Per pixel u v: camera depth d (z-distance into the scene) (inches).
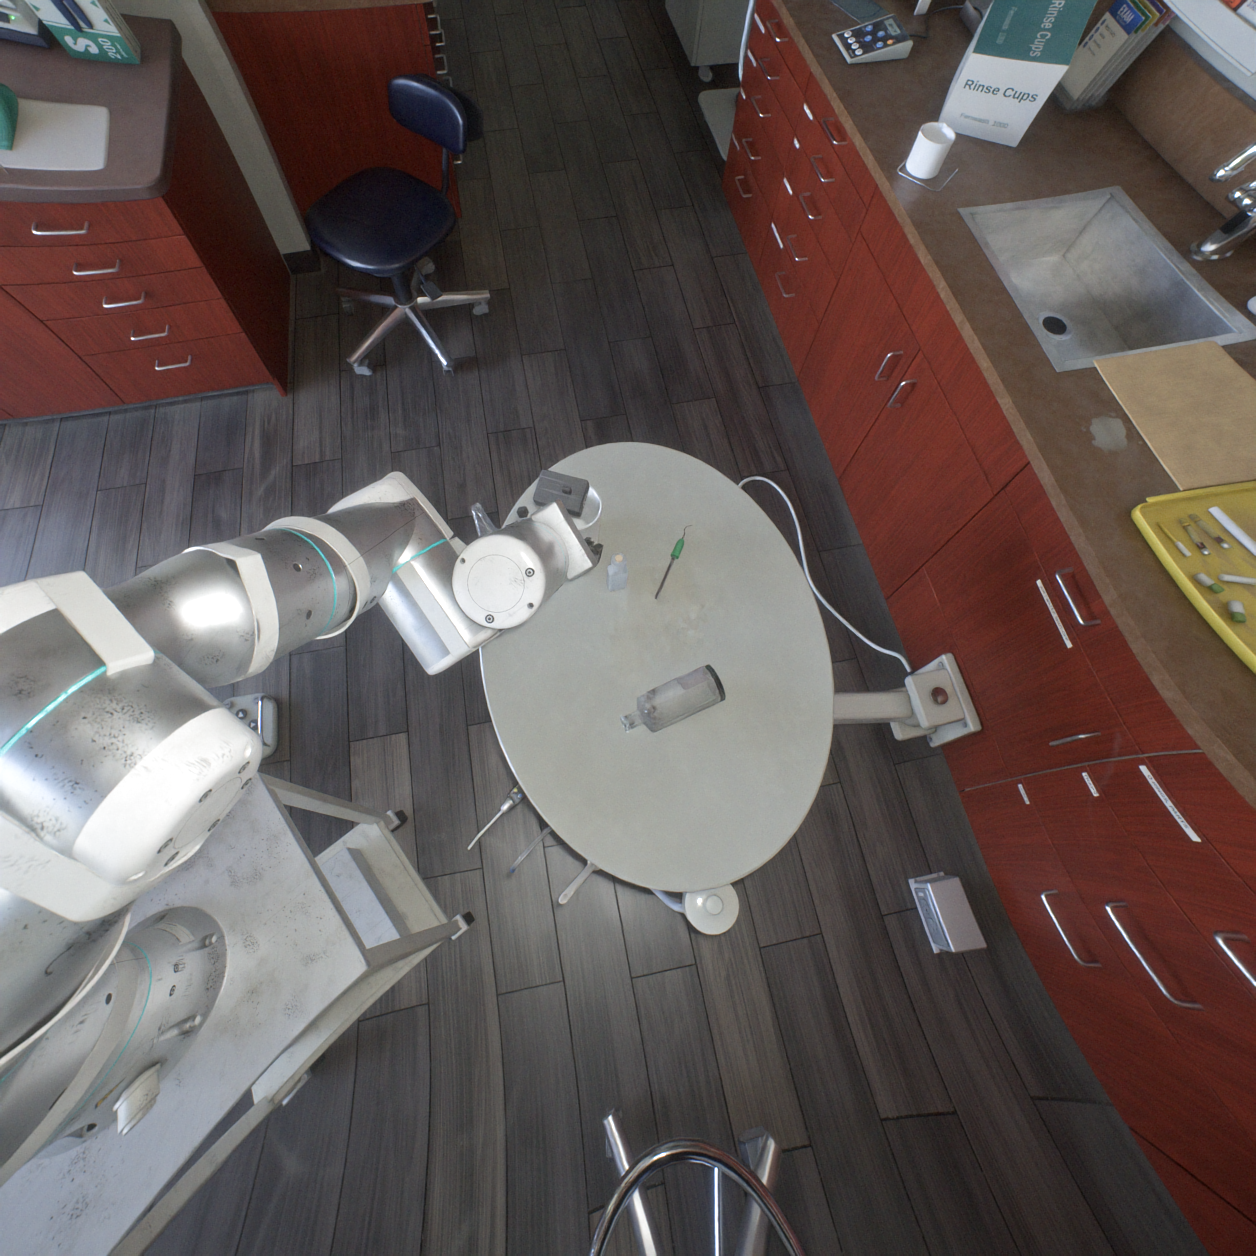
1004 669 57.05
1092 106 65.28
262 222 92.46
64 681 15.55
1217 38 54.94
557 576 30.91
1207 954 45.87
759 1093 59.46
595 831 38.68
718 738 41.06
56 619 16.40
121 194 62.07
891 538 72.47
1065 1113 60.70
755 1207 54.07
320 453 88.36
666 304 100.58
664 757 40.53
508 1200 57.07
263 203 91.60
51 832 15.11
